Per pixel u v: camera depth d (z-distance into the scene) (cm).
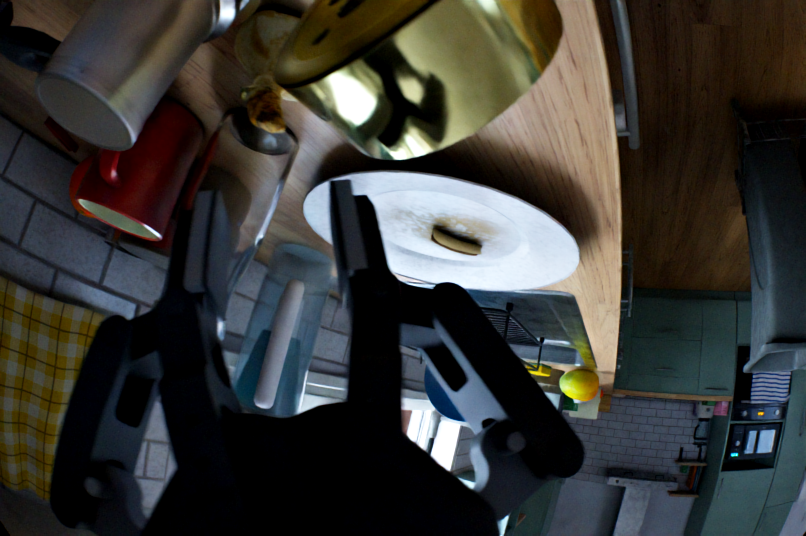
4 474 18.9
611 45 94.5
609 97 15.7
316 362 83.4
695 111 103.8
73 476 5.1
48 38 10.8
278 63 10.8
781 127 74.2
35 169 33.2
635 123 38.4
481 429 9.5
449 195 28.4
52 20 13.5
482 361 8.7
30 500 24.9
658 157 134.7
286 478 6.6
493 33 7.5
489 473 7.8
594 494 272.3
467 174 25.9
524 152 21.9
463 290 9.8
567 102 16.9
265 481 6.5
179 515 5.6
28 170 32.1
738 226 155.4
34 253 34.1
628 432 280.2
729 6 59.5
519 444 7.6
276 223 46.0
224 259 11.2
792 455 141.5
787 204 69.3
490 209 28.9
